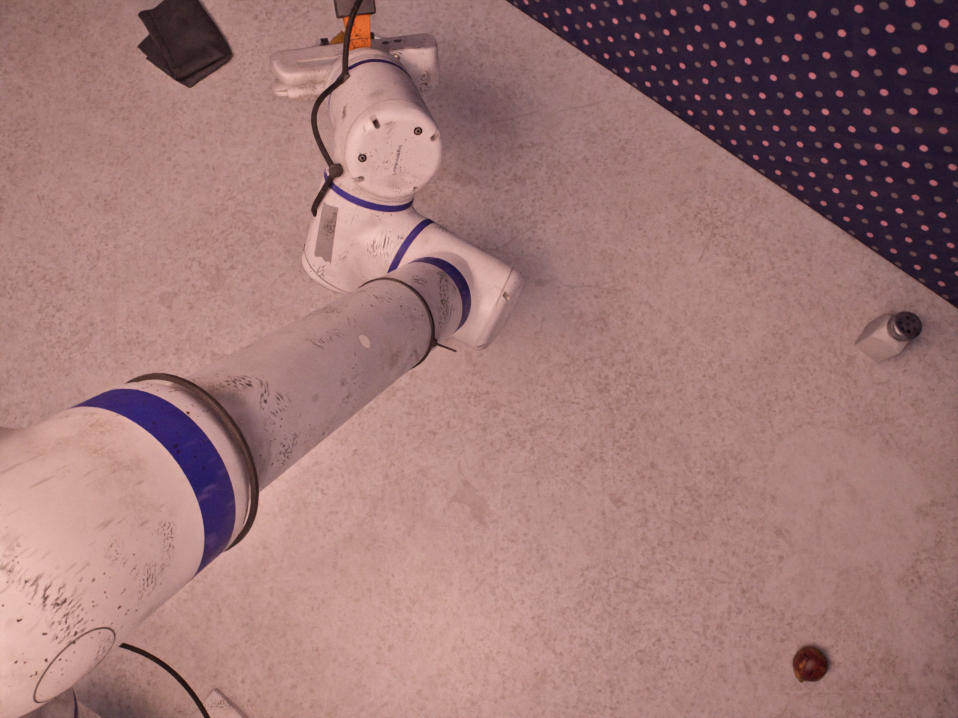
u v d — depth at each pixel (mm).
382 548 1047
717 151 1205
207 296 1144
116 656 1011
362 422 1093
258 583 1035
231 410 434
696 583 1033
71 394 1105
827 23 893
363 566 1041
